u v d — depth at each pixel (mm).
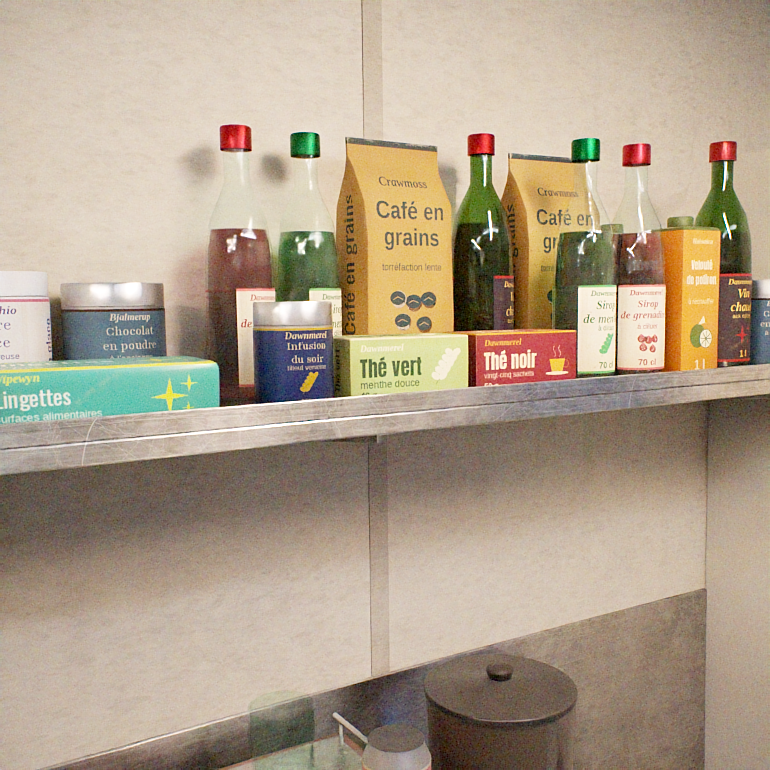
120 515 967
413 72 1119
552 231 1138
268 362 843
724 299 1168
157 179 961
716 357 1153
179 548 1005
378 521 1140
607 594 1371
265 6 1011
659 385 1018
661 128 1356
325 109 1059
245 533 1046
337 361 908
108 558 964
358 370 881
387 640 1161
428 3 1123
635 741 1416
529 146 1225
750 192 1371
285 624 1083
